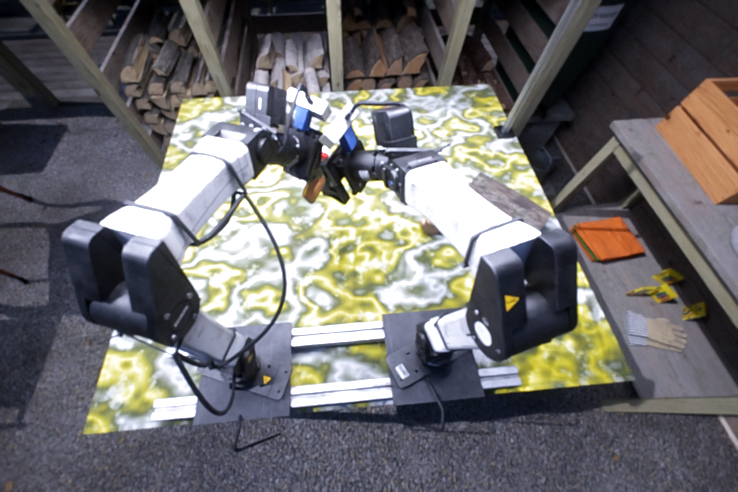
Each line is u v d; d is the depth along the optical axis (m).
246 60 1.604
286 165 0.546
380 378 0.642
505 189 0.858
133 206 0.296
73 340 1.563
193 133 1.059
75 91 2.560
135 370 0.683
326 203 0.914
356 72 1.342
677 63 1.449
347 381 0.674
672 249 1.541
